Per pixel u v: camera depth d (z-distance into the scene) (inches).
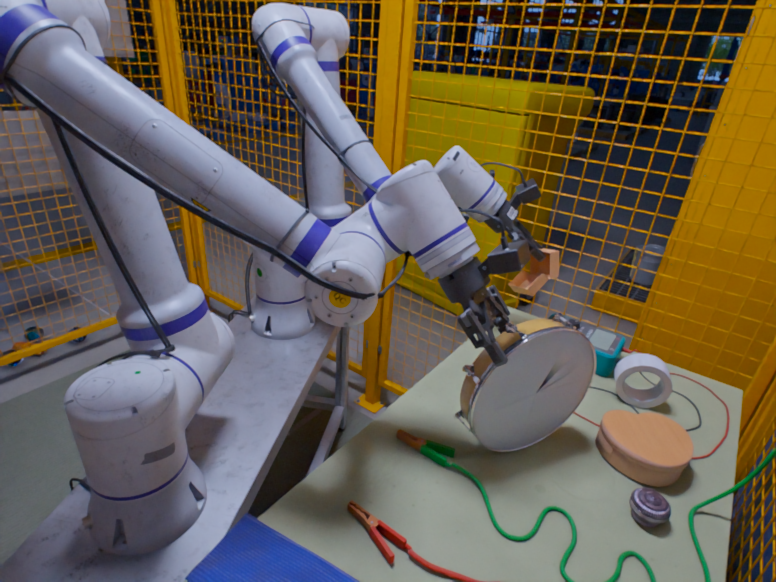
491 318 29.38
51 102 22.50
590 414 39.26
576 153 319.05
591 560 27.64
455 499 30.79
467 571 26.53
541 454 34.86
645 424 35.12
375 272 25.39
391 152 62.59
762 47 56.49
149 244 31.90
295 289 54.34
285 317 55.19
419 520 29.21
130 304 33.21
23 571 30.19
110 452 28.30
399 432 34.91
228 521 34.32
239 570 25.58
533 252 45.32
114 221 30.39
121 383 29.89
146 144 22.92
